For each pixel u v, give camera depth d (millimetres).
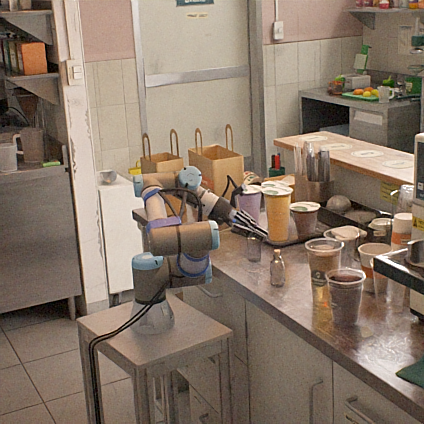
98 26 4997
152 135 5488
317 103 5839
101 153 5215
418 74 5486
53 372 3526
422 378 1571
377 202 2587
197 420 2627
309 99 5797
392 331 1793
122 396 3293
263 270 2194
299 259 2264
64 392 3350
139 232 4102
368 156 2688
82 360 2274
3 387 3420
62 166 3782
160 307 2128
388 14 5665
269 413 2114
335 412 1797
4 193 3684
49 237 3841
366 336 1774
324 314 1897
